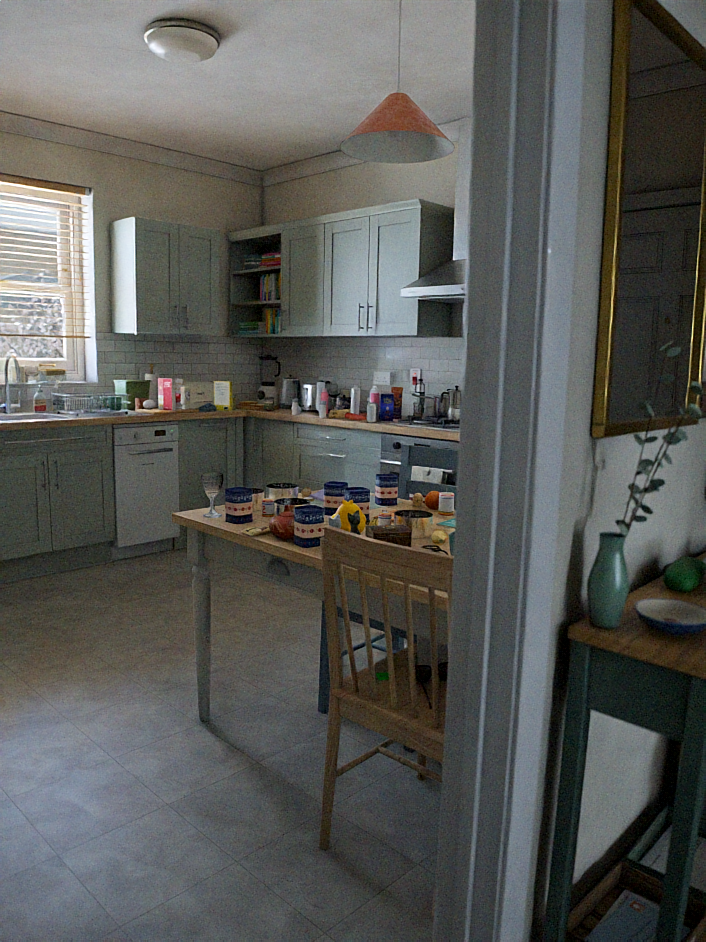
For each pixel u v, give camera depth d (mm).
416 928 1582
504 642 1090
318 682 2833
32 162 4230
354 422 4170
